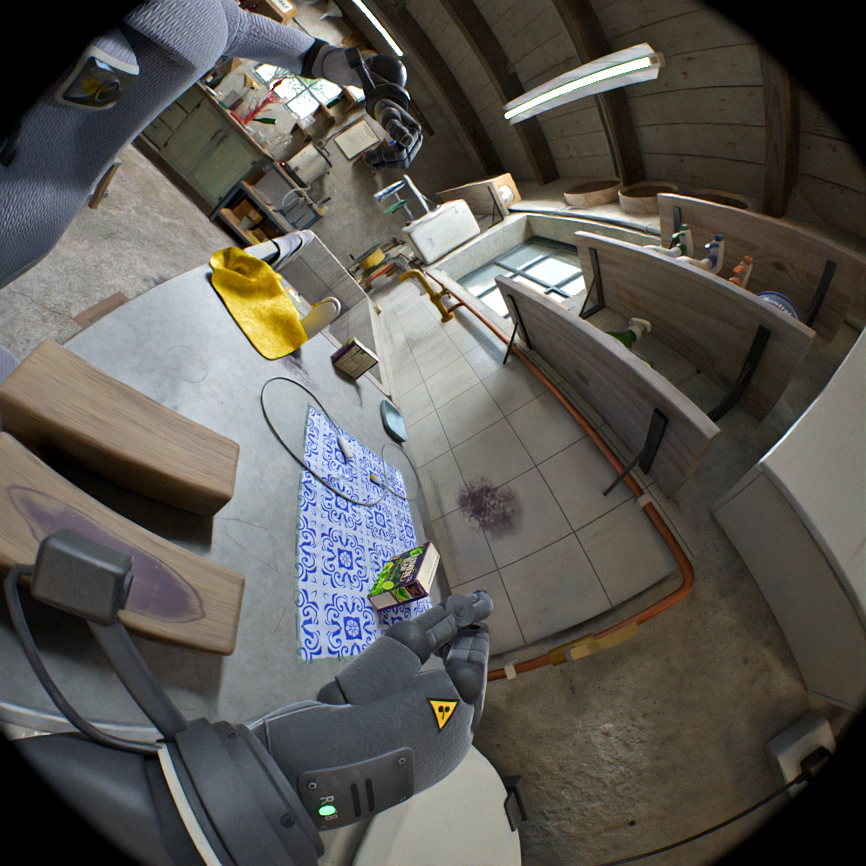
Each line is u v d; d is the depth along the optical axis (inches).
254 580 6.85
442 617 4.21
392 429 23.71
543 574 15.11
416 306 47.39
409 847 2.29
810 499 4.02
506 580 16.18
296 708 2.25
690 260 13.24
